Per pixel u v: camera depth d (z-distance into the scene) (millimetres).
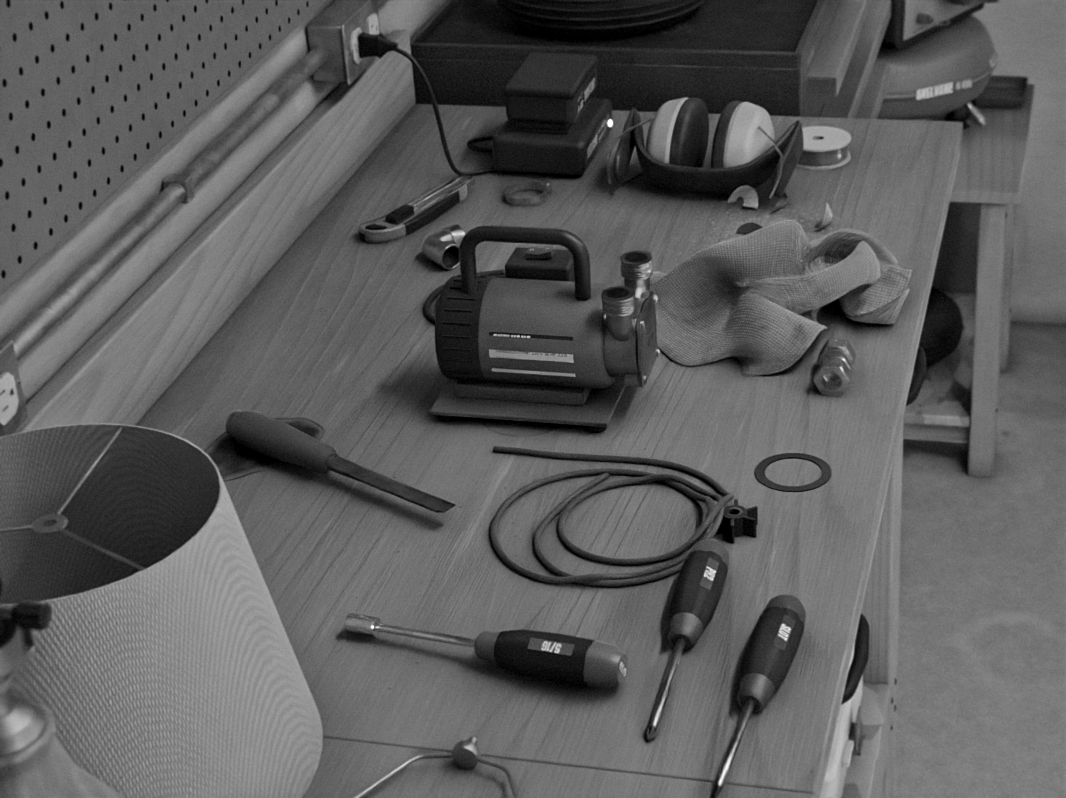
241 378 1798
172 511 1370
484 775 1294
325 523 1575
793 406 1693
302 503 1603
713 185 2064
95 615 1161
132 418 1723
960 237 3773
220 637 1220
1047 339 3751
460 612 1457
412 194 2145
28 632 897
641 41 2380
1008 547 3152
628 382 1667
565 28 2373
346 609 1469
